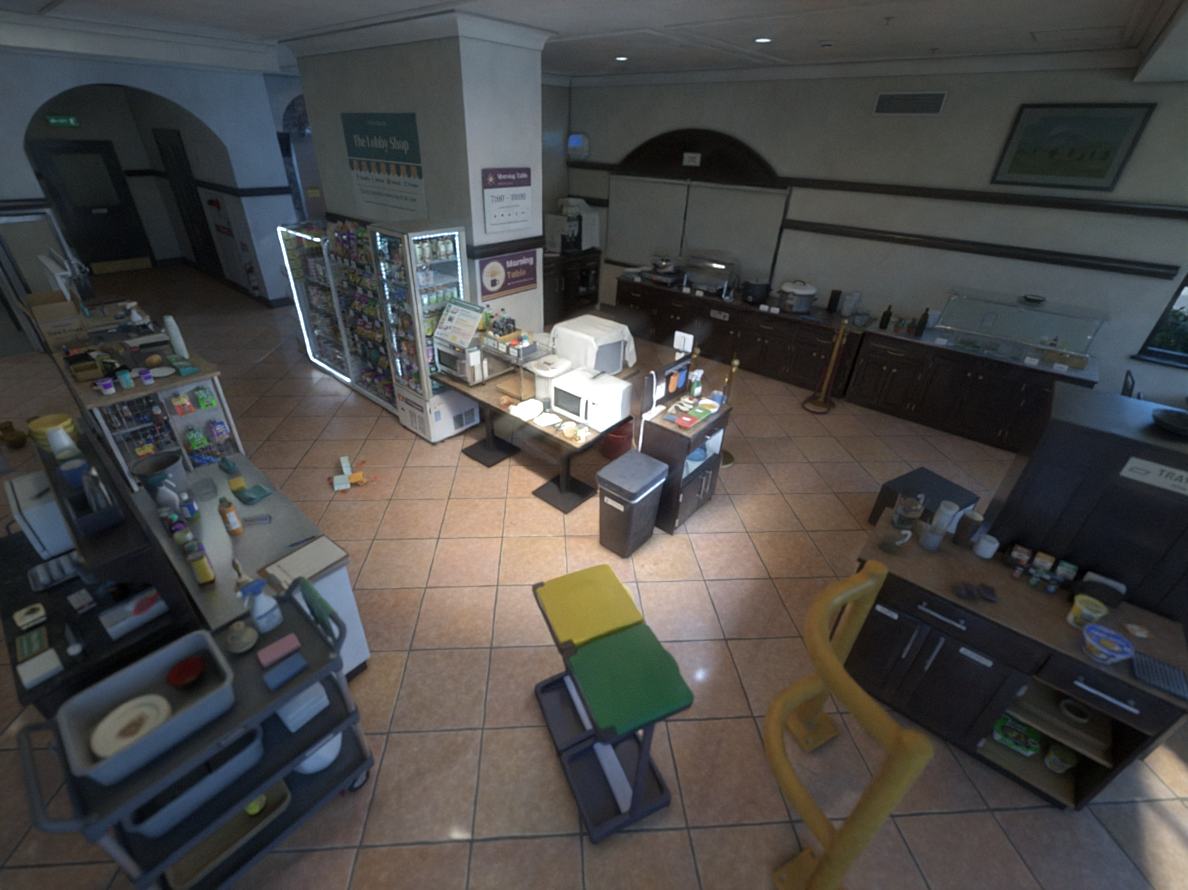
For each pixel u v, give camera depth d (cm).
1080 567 223.1
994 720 221.7
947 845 210.5
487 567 337.2
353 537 358.3
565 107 726.6
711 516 388.9
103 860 198.8
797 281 575.1
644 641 199.6
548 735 244.4
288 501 269.6
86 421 450.6
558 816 215.6
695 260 641.0
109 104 874.0
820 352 562.6
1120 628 203.1
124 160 911.5
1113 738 209.5
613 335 408.1
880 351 521.0
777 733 208.7
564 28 382.8
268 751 188.1
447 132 392.0
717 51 463.6
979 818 219.3
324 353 598.7
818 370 571.1
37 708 171.3
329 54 455.2
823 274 591.0
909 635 234.1
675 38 399.8
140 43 440.3
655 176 731.8
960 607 212.1
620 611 211.8
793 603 318.1
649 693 180.8
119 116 887.9
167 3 342.1
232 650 182.6
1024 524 231.1
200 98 647.0
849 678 160.8
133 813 164.7
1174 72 339.1
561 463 390.5
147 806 171.8
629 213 728.7
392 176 458.1
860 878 200.3
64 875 194.4
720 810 219.2
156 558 182.7
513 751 237.7
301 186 898.1
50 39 402.9
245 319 748.3
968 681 223.2
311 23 394.3
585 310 819.6
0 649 275.8
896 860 205.6
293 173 883.2
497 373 424.2
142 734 156.7
